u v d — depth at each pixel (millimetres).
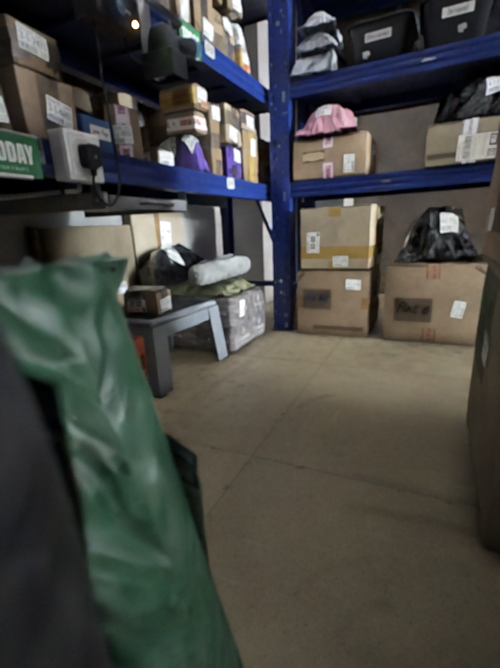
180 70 877
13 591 73
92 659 96
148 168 976
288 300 1737
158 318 1128
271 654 446
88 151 725
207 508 674
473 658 438
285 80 1506
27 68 709
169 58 851
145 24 882
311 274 1639
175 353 1525
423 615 483
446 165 1363
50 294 189
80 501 119
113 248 1437
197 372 1312
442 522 624
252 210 2288
